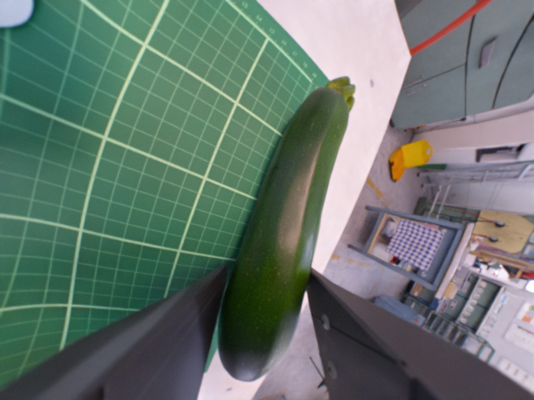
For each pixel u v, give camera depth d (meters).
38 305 0.052
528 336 2.016
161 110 0.059
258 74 0.073
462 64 0.620
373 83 0.117
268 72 0.075
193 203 0.075
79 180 0.050
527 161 1.061
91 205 0.055
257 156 0.085
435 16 0.529
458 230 0.792
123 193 0.060
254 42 0.067
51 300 0.053
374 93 0.122
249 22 0.063
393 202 1.745
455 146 1.181
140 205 0.064
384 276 2.344
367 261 1.808
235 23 0.061
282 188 0.062
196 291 0.052
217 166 0.076
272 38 0.070
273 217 0.062
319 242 0.136
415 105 0.963
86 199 0.053
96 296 0.062
